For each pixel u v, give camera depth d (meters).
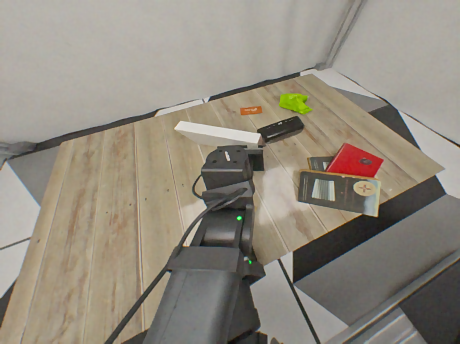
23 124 0.471
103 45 0.367
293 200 0.397
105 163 0.483
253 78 0.675
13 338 0.273
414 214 0.369
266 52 0.581
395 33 0.477
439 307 0.252
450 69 0.409
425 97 0.488
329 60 0.710
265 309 0.284
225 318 0.107
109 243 0.354
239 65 0.581
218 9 0.393
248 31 0.473
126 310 0.289
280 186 0.420
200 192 0.418
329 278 0.307
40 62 0.351
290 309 0.283
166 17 0.364
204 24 0.411
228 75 0.609
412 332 0.242
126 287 0.308
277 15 0.464
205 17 0.398
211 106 0.628
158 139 0.534
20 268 0.333
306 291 0.297
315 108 0.600
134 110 0.580
